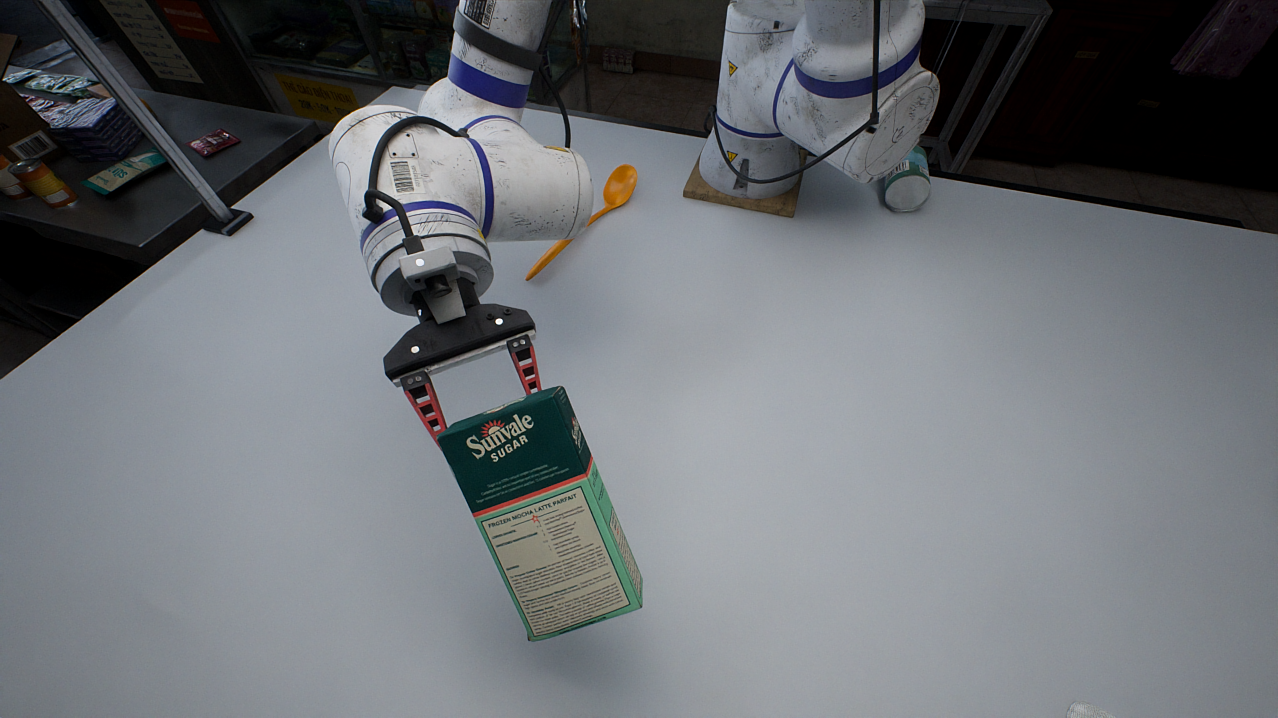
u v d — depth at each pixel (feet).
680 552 1.865
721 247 2.902
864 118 2.163
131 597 1.772
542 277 2.752
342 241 2.935
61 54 10.743
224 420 2.207
